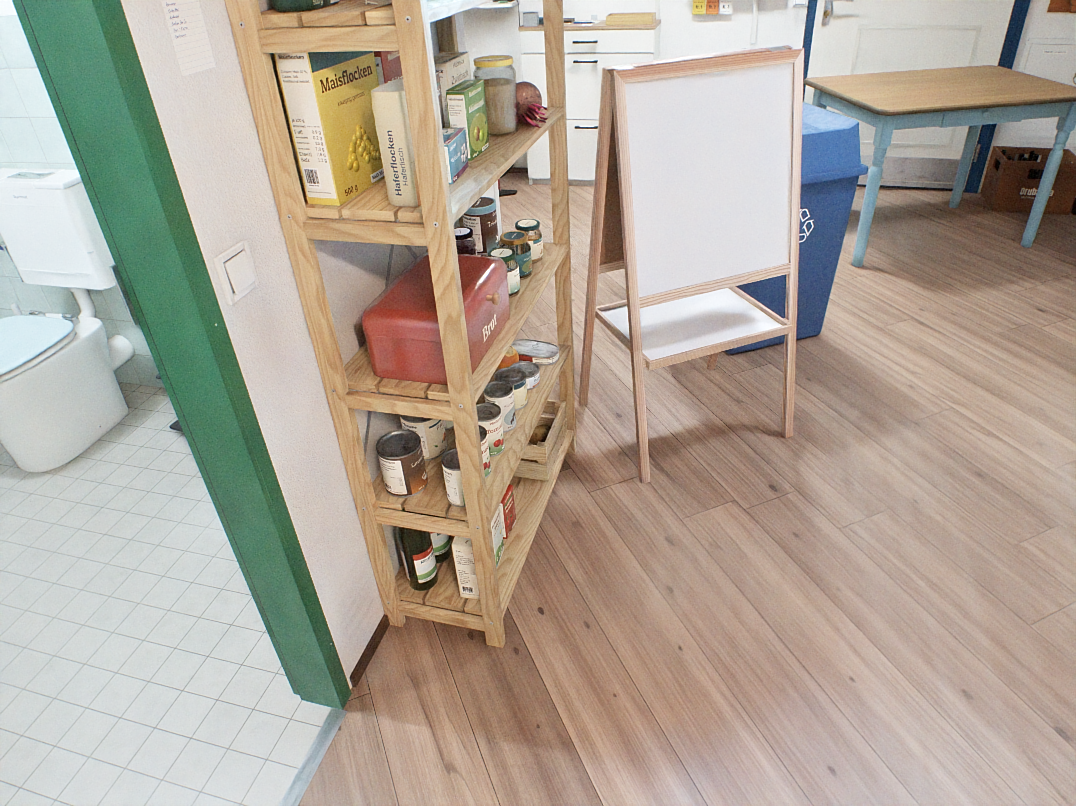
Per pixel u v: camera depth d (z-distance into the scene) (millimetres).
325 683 1595
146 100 923
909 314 3057
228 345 1135
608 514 2140
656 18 4178
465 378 1322
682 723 1582
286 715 1641
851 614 1799
